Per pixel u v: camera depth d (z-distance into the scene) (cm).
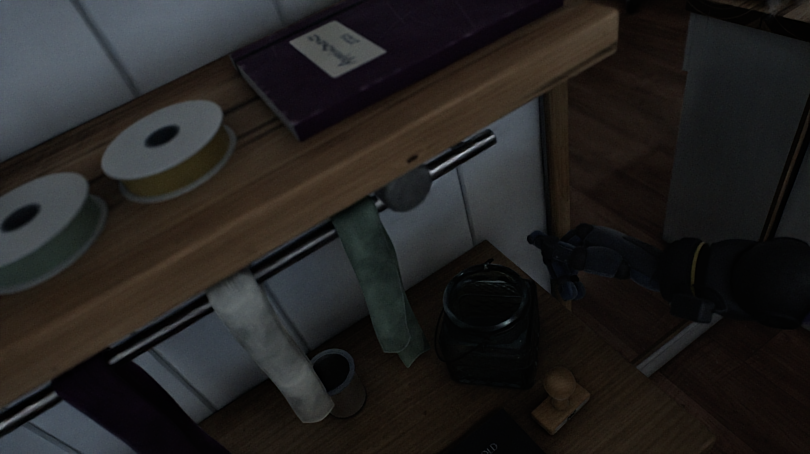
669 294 46.8
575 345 62.4
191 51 43.9
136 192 31.8
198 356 61.7
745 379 142.2
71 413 56.7
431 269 75.5
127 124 39.9
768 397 137.6
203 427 66.4
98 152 37.8
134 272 27.2
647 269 47.6
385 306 51.6
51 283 28.2
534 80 34.0
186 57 44.0
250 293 42.2
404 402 62.5
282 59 38.3
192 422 49.9
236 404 67.7
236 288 41.6
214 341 61.8
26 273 28.2
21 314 26.9
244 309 42.6
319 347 71.0
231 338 62.9
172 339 58.5
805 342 145.3
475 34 34.3
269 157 31.9
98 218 31.1
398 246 69.4
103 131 40.1
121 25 40.4
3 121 39.7
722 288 44.0
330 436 61.6
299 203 29.6
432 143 32.4
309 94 33.5
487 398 60.4
